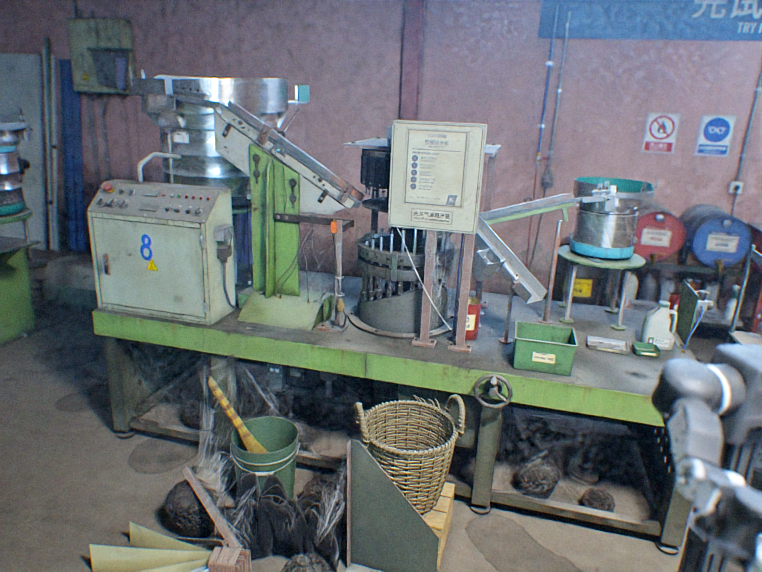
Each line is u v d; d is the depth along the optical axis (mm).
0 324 3831
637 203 2537
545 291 2325
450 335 2534
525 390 2189
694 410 1012
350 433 2991
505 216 2633
